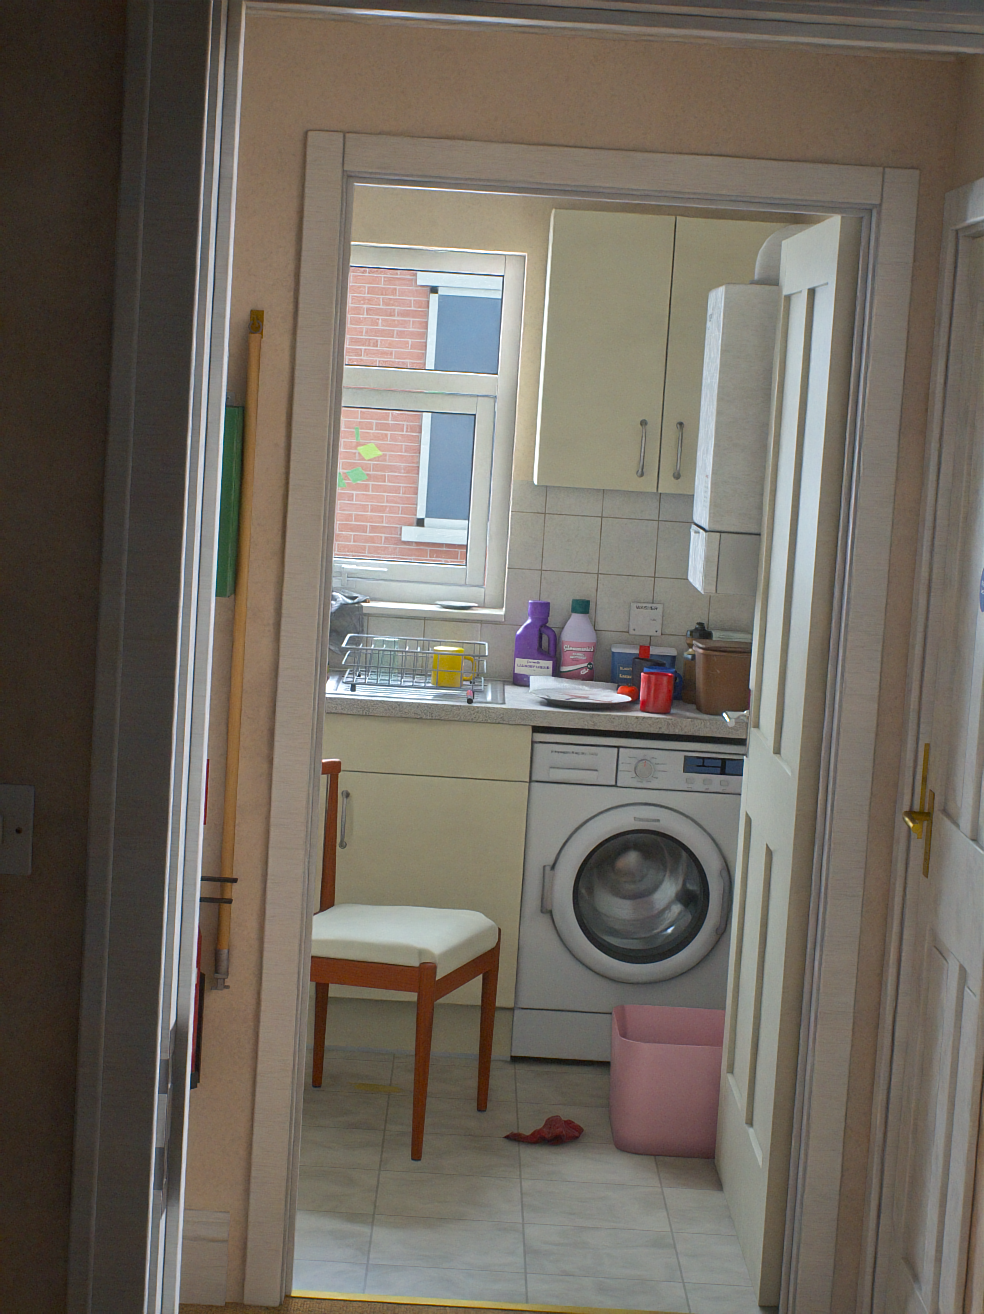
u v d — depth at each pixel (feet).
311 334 15.142
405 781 21.439
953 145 15.095
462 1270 16.631
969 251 14.828
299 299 15.122
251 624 15.371
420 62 15.033
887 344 15.162
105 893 8.079
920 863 15.199
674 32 8.104
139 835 8.084
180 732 8.097
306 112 15.060
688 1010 20.486
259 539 15.319
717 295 19.341
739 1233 17.443
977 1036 12.700
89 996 8.114
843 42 8.090
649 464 22.018
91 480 8.014
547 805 21.575
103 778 8.042
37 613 8.056
